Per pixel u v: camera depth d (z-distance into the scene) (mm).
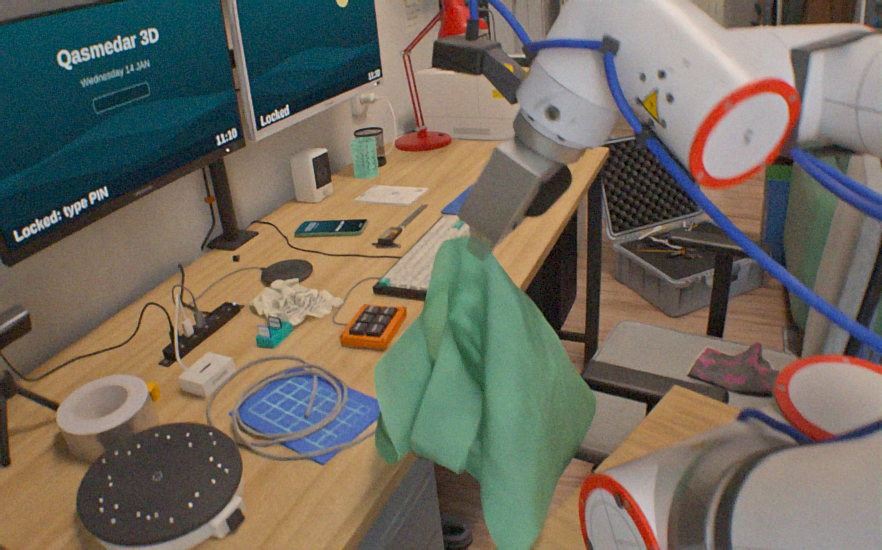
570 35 431
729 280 1377
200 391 876
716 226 2645
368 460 749
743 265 2321
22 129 789
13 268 946
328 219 1454
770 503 282
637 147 2597
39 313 1000
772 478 294
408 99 2162
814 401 430
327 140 1757
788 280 307
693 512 335
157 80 1003
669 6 375
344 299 1105
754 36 357
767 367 1249
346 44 1508
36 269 987
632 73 382
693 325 2264
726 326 2234
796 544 255
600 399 1230
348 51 1520
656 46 365
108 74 910
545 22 3530
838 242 987
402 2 2036
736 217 3087
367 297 1111
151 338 1040
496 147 468
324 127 1736
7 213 785
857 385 439
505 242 1265
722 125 336
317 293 1117
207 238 1352
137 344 1025
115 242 1142
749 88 321
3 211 778
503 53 505
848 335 829
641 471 400
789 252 2152
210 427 763
